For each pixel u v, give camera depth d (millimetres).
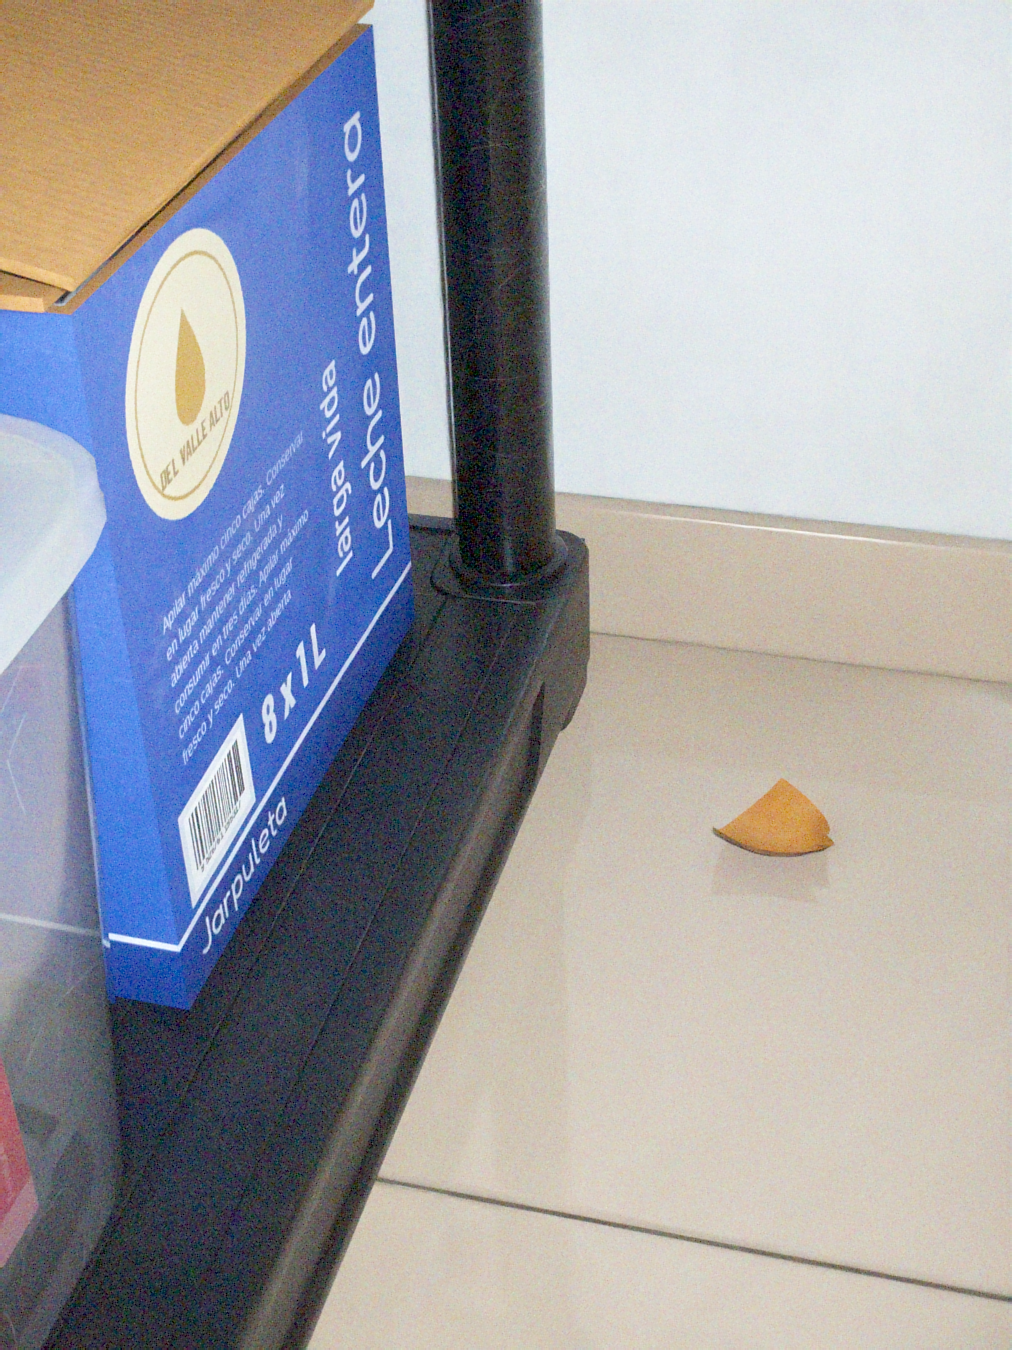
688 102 745
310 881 659
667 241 778
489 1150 647
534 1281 606
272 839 661
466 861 695
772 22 720
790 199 755
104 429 506
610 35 738
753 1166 638
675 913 734
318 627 681
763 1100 660
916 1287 599
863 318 774
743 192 759
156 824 570
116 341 505
